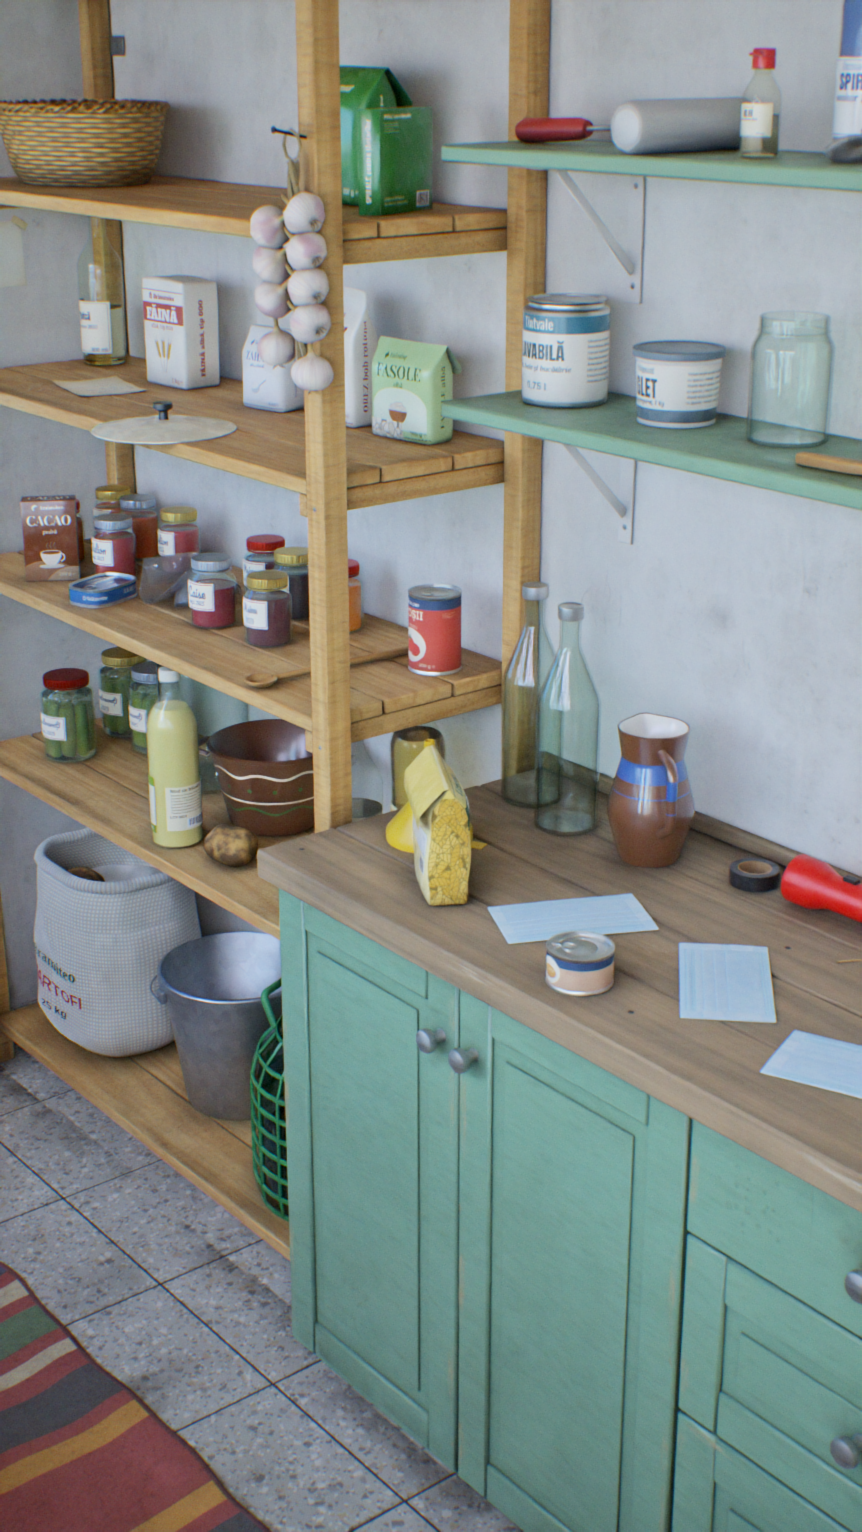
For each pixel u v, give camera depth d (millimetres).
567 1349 2194
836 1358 1848
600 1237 2100
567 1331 2187
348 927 2353
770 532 2298
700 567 2400
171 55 3055
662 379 2200
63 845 3476
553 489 2580
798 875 2241
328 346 2313
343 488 2385
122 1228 3091
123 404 2884
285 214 2209
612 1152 2051
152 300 2996
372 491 2460
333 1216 2541
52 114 2827
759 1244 1898
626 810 2345
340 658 2455
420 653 2662
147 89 3129
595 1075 2040
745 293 2247
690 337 2329
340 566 2415
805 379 2206
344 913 2305
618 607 2532
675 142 2084
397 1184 2400
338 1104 2468
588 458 2514
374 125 2377
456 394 2693
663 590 2460
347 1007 2400
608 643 2562
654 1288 2042
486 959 2143
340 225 2277
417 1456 2593
